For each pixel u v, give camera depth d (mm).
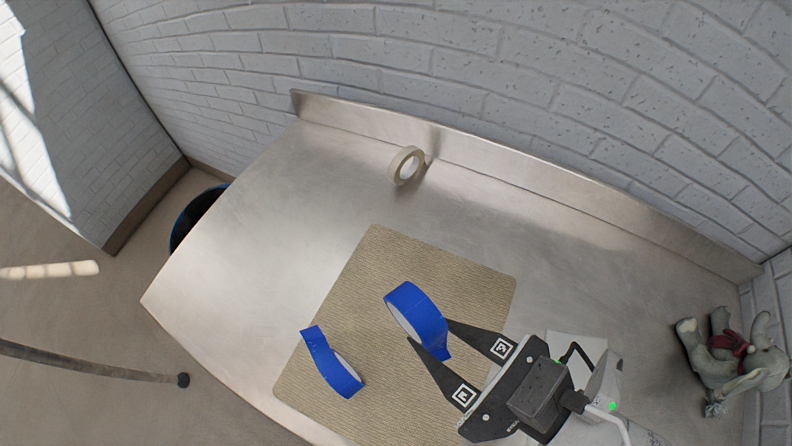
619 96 392
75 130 898
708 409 283
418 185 598
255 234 524
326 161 637
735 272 418
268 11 536
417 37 484
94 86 911
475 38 440
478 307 448
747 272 392
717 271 454
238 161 1373
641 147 440
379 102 671
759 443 196
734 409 272
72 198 997
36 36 469
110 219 1306
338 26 522
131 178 1390
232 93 881
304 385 372
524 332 425
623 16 284
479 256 505
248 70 746
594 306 444
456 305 451
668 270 479
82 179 1036
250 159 1282
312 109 679
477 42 445
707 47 232
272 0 505
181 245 503
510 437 330
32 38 455
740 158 310
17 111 528
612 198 493
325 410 352
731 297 423
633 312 432
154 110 1351
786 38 127
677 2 215
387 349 409
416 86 587
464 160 612
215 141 1298
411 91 604
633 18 277
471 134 549
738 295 423
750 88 220
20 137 586
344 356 401
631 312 432
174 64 858
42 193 792
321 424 339
